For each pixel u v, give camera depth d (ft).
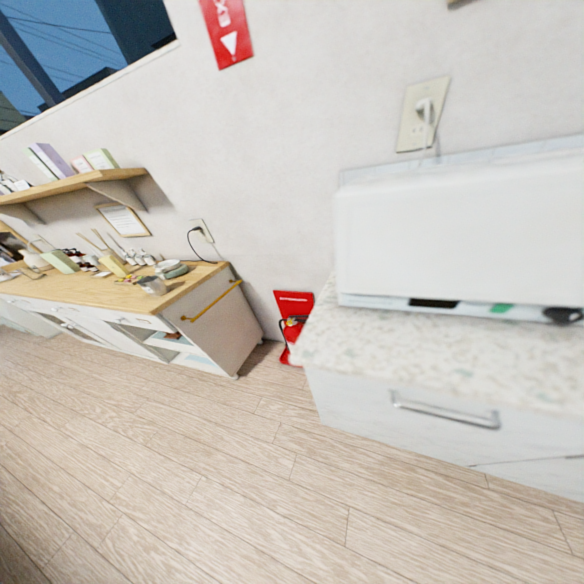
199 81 1.534
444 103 1.265
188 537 2.213
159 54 1.486
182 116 1.745
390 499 2.244
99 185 2.212
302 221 2.168
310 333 1.275
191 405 3.570
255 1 1.183
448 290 0.957
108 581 2.032
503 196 0.637
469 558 1.853
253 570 1.965
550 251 0.714
